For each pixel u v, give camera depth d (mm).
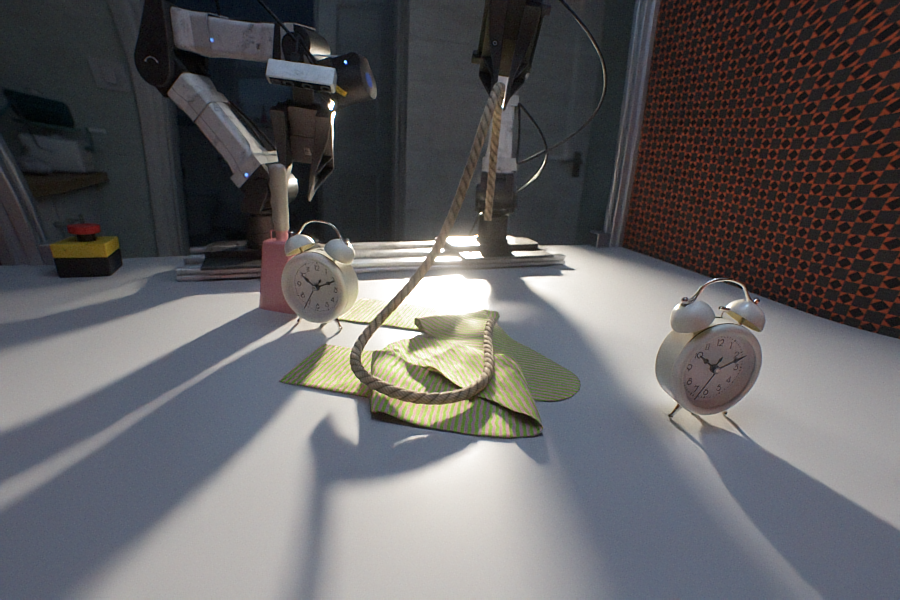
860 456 389
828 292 725
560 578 260
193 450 347
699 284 885
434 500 314
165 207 1721
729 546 285
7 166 741
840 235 707
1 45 1473
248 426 381
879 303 675
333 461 346
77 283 693
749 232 848
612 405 444
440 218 2093
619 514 309
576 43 2028
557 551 278
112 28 1516
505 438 385
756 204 830
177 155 2913
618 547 282
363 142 3216
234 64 4817
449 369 489
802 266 759
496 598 246
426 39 1813
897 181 659
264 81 5010
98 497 297
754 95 816
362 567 260
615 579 260
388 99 3169
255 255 800
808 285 752
